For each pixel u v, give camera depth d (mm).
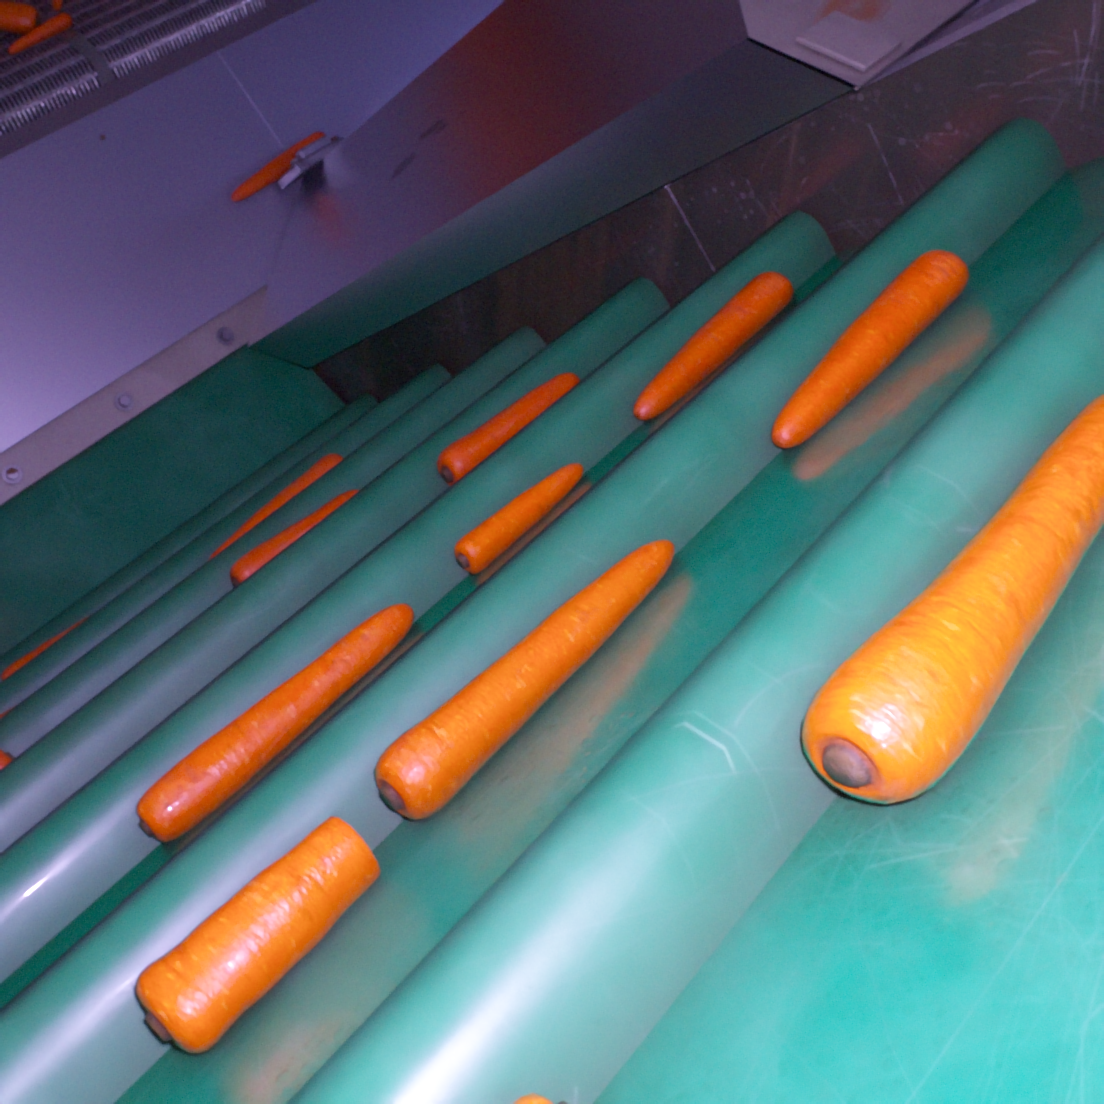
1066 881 241
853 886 275
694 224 945
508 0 1135
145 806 554
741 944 279
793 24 747
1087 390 383
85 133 1432
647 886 275
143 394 1438
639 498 518
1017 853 255
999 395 373
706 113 795
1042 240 616
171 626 950
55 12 1502
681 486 528
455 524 678
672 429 542
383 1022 258
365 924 390
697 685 312
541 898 270
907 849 276
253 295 1524
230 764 569
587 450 729
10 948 535
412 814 424
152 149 1472
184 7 1531
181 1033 361
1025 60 691
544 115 963
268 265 1533
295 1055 345
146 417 1442
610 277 1051
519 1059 253
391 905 391
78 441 1393
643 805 284
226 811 433
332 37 1618
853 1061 232
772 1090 237
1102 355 391
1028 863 251
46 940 543
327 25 1616
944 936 246
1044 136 700
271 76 1565
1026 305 546
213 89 1522
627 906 272
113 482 1399
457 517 679
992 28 693
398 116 1303
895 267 620
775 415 562
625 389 749
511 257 1030
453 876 385
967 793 281
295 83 1582
